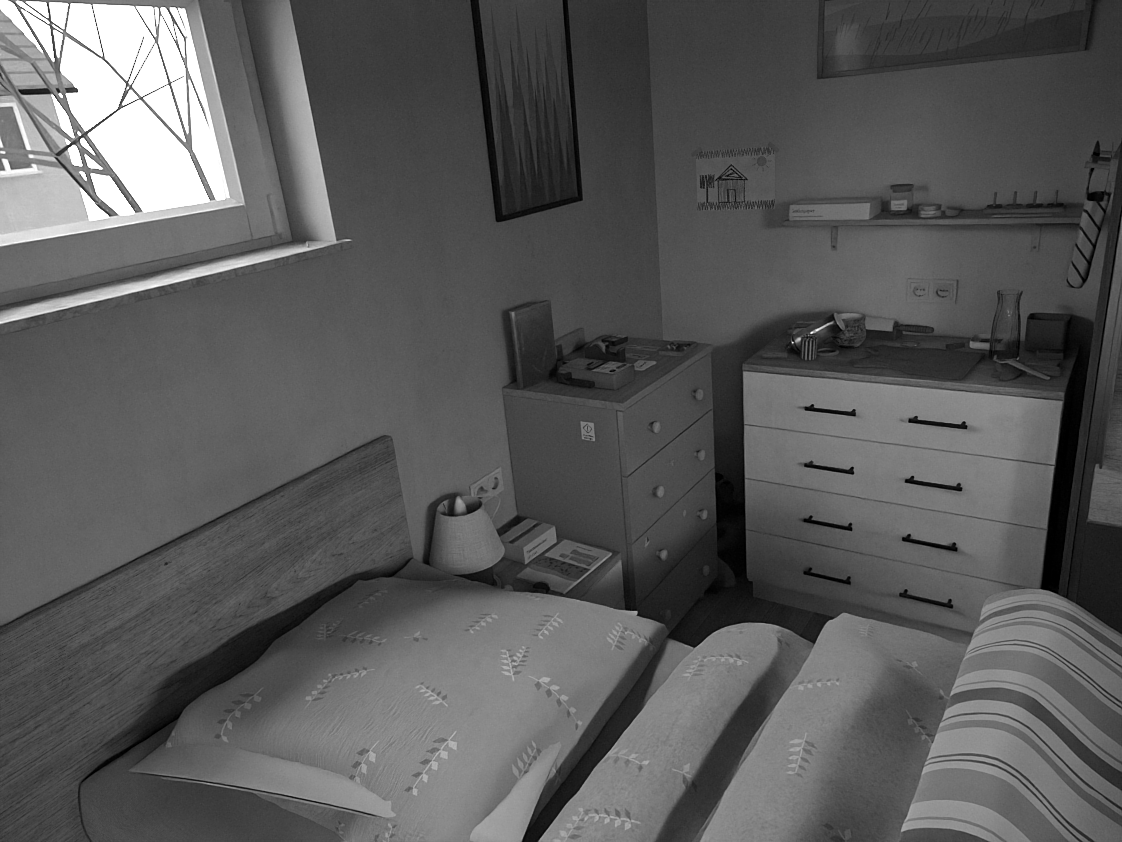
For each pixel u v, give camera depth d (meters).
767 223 3.027
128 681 1.643
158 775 1.437
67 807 1.578
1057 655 1.324
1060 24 2.376
